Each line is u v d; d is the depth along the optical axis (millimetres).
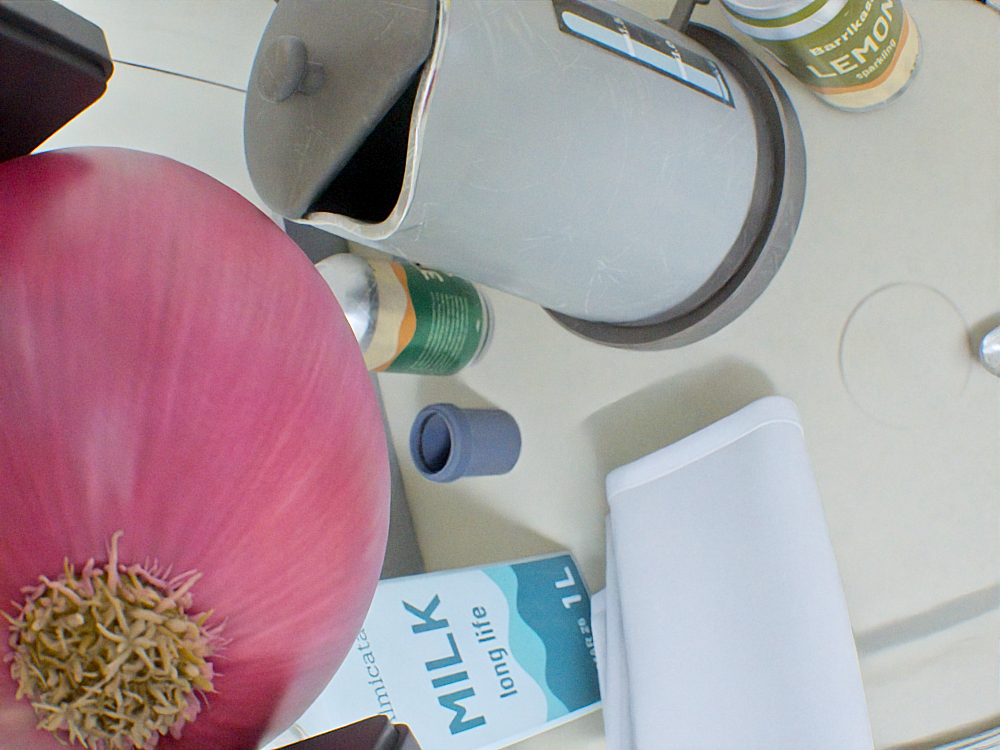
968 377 318
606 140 294
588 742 449
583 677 410
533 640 402
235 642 64
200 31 550
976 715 299
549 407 481
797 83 378
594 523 455
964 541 315
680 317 407
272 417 68
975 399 315
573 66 278
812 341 372
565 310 390
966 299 320
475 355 505
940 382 327
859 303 356
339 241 621
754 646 294
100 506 56
